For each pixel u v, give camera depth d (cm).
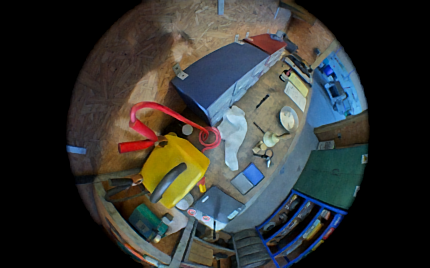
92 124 7.2
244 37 29.3
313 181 80.7
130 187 37.3
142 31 5.6
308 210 55.5
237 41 28.5
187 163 22.0
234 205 36.4
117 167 22.4
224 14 12.3
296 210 90.9
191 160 22.6
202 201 36.7
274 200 113.7
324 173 67.2
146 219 26.4
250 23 20.5
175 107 37.9
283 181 119.0
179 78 24.7
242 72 25.2
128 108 17.6
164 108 13.1
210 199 36.9
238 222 107.7
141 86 17.2
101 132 11.1
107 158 15.8
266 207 111.9
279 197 114.3
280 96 47.3
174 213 36.3
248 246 60.6
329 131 90.1
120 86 11.4
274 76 49.8
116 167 21.8
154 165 21.7
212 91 23.9
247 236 85.3
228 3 7.4
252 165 39.9
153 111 28.0
